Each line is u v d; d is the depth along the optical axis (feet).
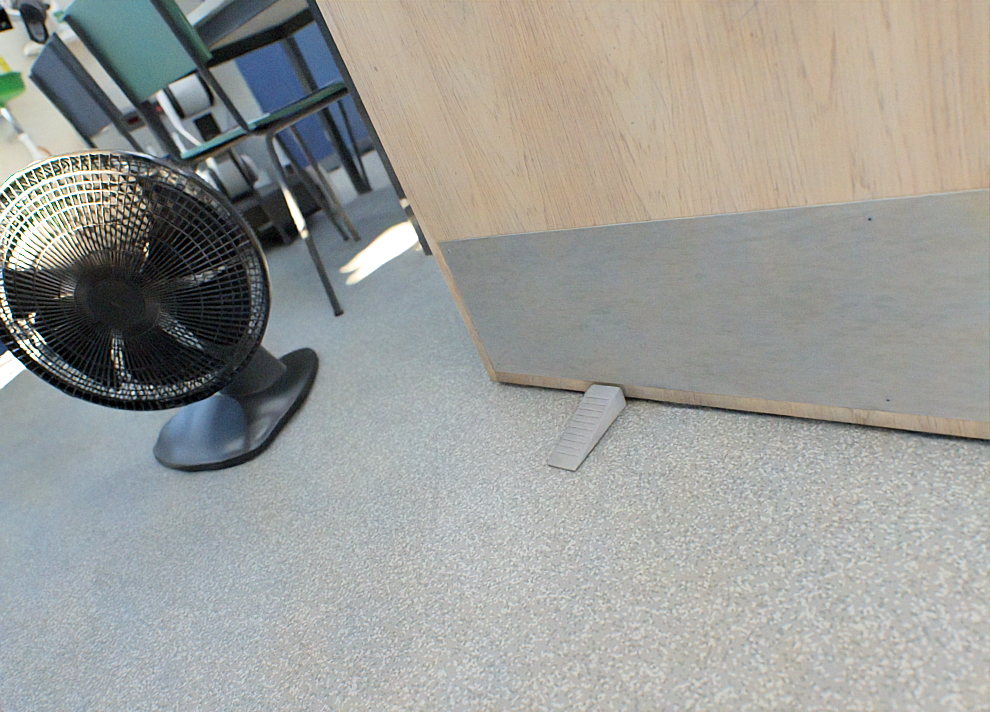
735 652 1.581
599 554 2.009
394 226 6.666
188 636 2.437
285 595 2.422
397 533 2.477
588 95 1.889
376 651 2.025
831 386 1.974
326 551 2.552
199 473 3.581
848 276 1.734
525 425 2.755
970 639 1.406
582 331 2.515
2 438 5.725
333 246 6.982
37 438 5.317
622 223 2.093
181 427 3.848
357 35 2.300
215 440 3.576
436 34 2.088
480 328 2.915
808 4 1.422
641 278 2.178
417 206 2.671
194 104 7.768
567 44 1.831
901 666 1.413
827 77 1.485
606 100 1.863
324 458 3.181
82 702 2.355
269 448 3.506
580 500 2.244
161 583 2.809
